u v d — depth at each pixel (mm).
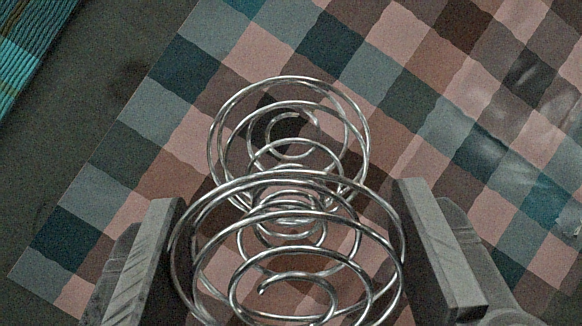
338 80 302
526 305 339
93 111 284
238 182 67
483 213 326
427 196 83
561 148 329
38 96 278
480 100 316
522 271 336
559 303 343
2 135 278
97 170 287
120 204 291
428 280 71
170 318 78
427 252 71
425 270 72
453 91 311
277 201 84
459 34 310
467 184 322
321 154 306
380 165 311
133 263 74
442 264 68
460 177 321
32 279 287
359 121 307
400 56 306
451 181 320
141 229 81
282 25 293
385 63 306
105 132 286
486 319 58
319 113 303
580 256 341
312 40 296
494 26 311
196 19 286
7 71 271
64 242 288
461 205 323
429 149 313
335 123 305
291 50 296
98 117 285
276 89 297
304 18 295
